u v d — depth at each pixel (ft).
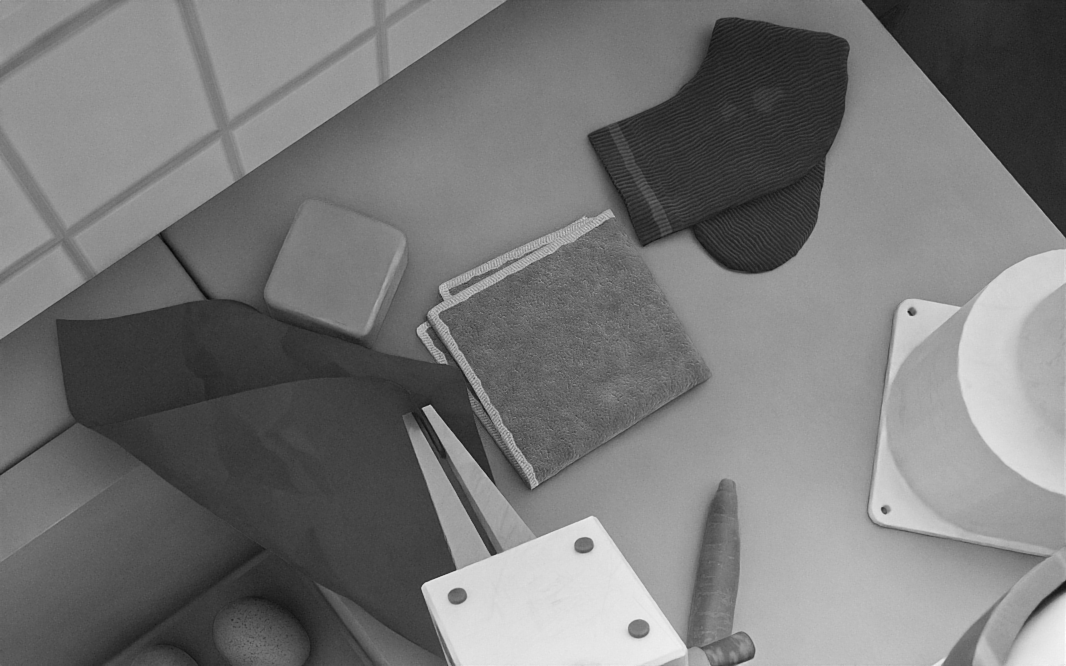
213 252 1.683
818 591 1.627
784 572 1.630
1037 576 0.438
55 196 1.457
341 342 1.558
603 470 1.646
